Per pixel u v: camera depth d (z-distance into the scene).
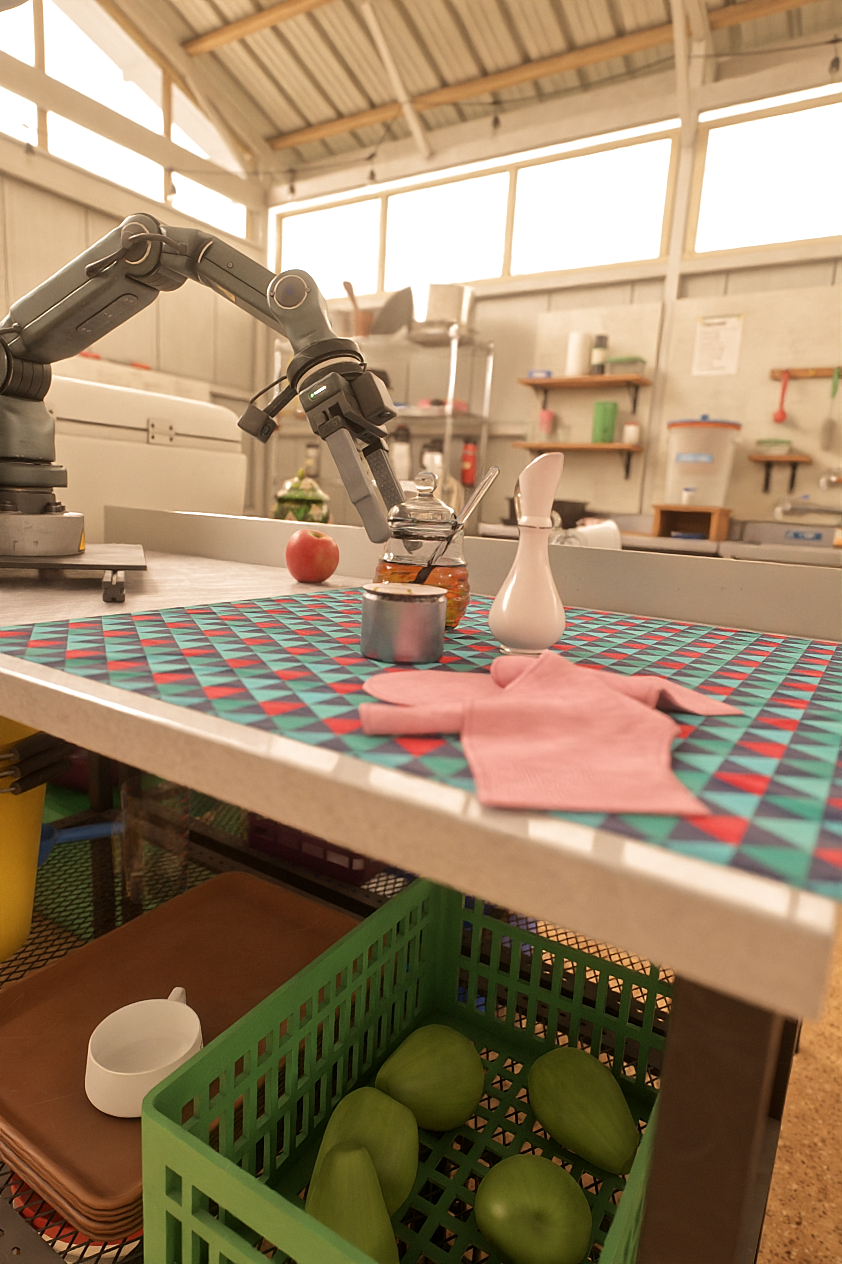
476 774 0.299
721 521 3.290
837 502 3.262
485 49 3.816
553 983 0.810
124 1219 0.587
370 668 0.488
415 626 0.498
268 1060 0.619
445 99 4.102
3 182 3.531
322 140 4.764
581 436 3.855
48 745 0.888
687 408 3.553
